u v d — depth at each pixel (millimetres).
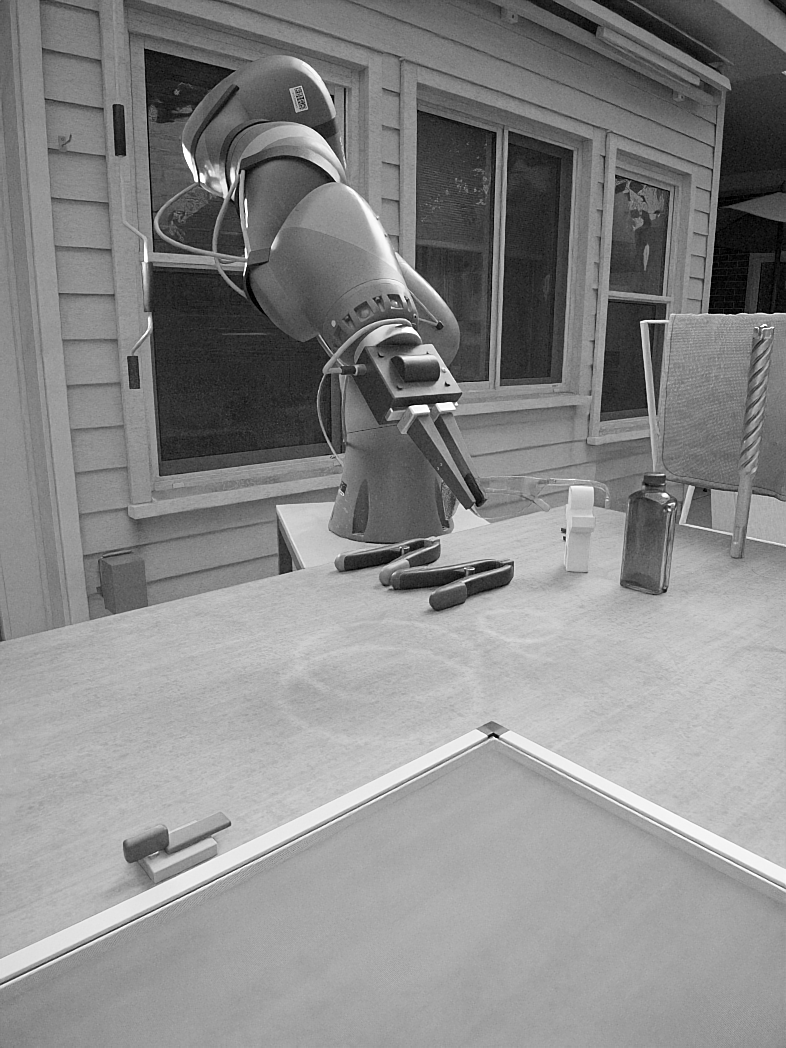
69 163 1724
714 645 707
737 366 1180
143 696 600
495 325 2914
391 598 833
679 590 863
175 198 947
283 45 2025
